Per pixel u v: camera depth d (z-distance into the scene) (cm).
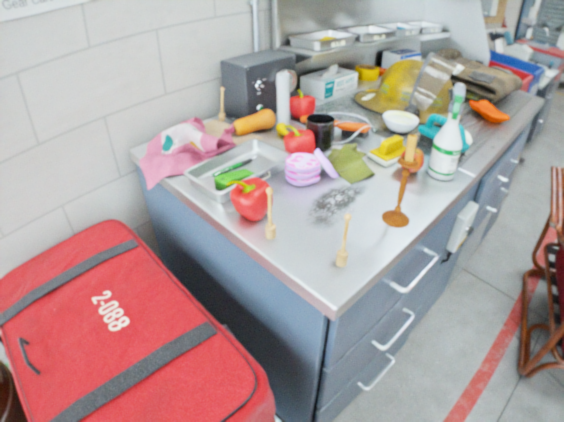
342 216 73.9
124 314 69.2
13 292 73.7
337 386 88.7
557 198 136.3
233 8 102.7
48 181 87.8
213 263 89.9
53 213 93.0
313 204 77.2
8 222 83.1
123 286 75.9
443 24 166.0
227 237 73.7
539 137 319.2
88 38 77.4
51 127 81.8
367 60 155.9
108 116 92.7
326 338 73.2
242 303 87.7
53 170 87.6
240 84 103.4
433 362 140.3
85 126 89.0
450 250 108.5
